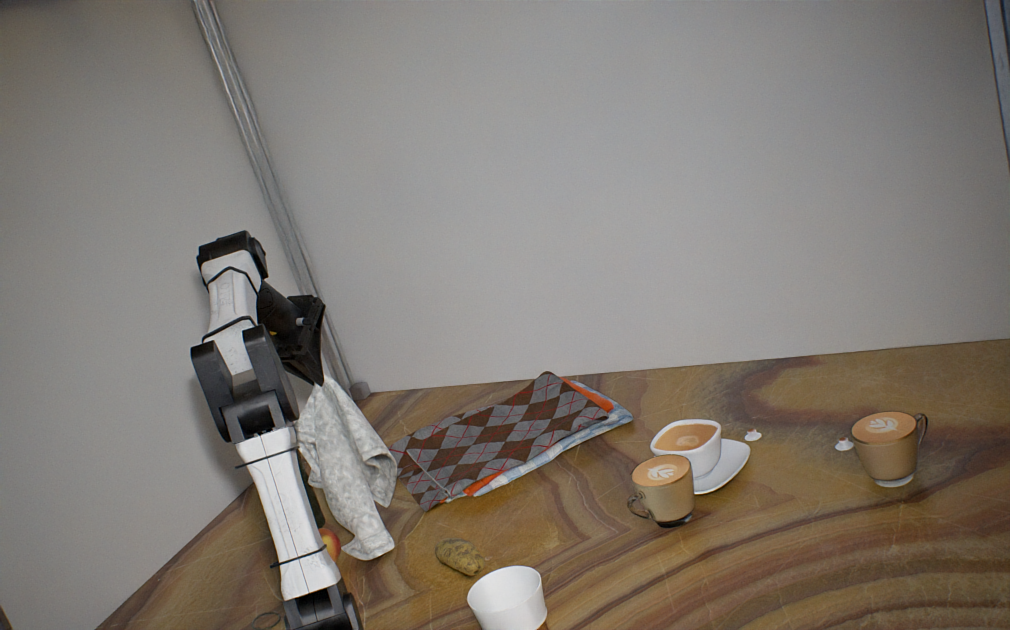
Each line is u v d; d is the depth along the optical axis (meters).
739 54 1.782
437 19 1.962
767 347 1.972
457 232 2.127
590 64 1.886
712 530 1.551
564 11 1.866
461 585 1.606
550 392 2.016
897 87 1.709
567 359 2.147
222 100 2.164
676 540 1.554
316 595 1.400
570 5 1.858
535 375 2.192
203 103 2.119
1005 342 1.792
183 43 2.090
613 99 1.896
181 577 1.871
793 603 1.361
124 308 1.910
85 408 1.822
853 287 1.866
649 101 1.872
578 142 1.953
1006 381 1.684
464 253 2.140
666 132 1.883
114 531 1.847
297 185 2.229
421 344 2.271
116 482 1.860
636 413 1.937
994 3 0.773
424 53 1.999
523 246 2.083
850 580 1.369
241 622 1.687
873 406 1.729
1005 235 1.736
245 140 2.196
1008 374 1.700
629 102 1.887
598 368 2.128
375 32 2.021
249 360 1.425
